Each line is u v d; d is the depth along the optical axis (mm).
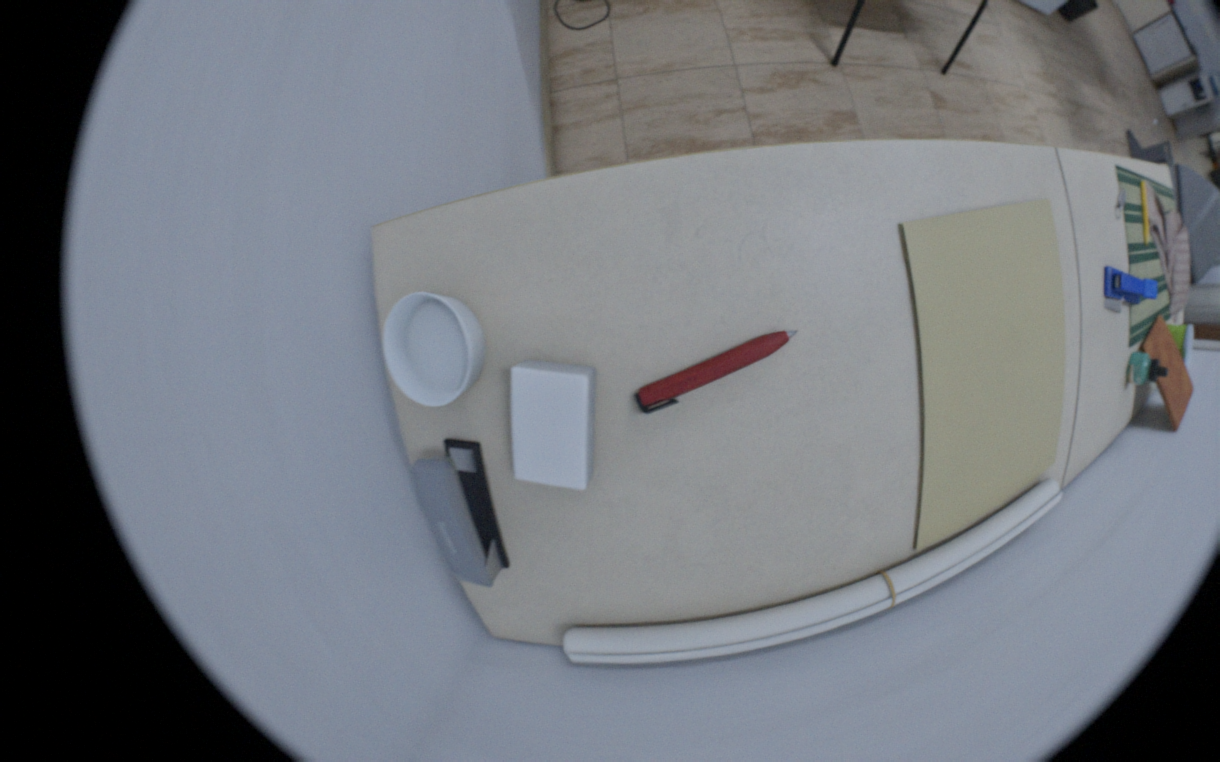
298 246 192
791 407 262
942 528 253
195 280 91
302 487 147
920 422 261
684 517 260
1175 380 181
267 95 141
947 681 118
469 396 262
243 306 133
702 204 265
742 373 262
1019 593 166
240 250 133
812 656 214
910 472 260
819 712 143
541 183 265
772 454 261
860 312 263
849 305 263
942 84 1019
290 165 180
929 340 257
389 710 85
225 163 113
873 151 266
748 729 142
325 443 186
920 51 1021
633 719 165
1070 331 263
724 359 249
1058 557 171
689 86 1015
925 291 258
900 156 266
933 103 1017
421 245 264
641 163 265
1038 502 226
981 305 258
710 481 260
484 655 230
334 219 236
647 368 262
